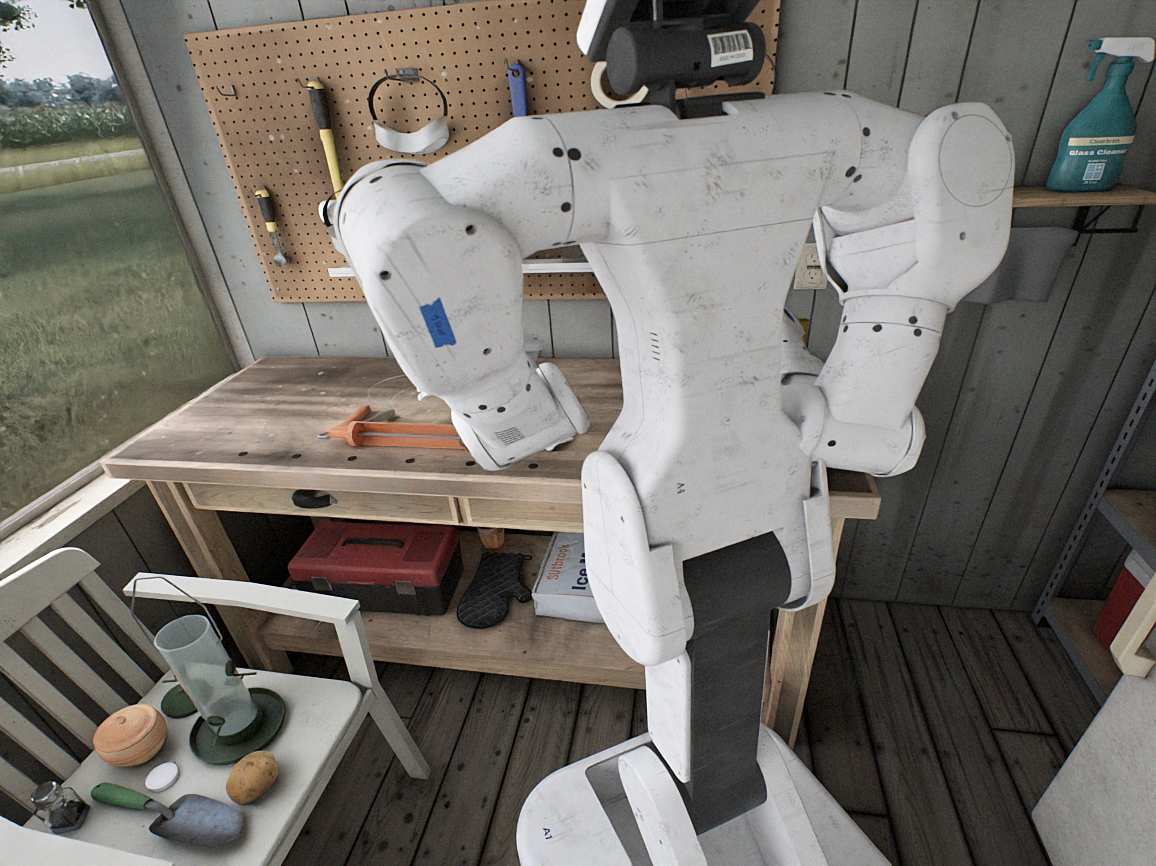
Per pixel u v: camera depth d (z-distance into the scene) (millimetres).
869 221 592
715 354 535
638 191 455
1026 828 1343
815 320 1490
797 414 622
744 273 515
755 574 646
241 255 1662
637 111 462
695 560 637
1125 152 1135
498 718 1668
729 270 508
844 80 1218
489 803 1469
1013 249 1216
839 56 1197
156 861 824
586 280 1511
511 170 425
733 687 738
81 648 1340
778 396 580
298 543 2087
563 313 1594
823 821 1046
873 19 1157
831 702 1644
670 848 807
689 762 788
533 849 1037
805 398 618
